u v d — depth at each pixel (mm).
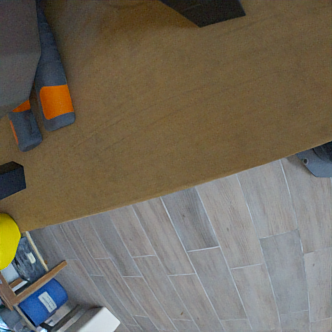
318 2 63
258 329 1186
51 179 165
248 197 994
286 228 951
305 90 80
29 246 1679
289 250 969
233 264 1124
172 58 100
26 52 97
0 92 98
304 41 73
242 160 101
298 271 972
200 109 102
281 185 913
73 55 124
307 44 73
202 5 65
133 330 1792
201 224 1137
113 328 1736
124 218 1348
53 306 1902
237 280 1143
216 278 1198
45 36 112
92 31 113
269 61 83
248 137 97
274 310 1095
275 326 1124
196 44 94
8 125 177
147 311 1575
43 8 124
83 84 126
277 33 77
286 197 916
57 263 1958
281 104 86
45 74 114
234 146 101
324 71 73
